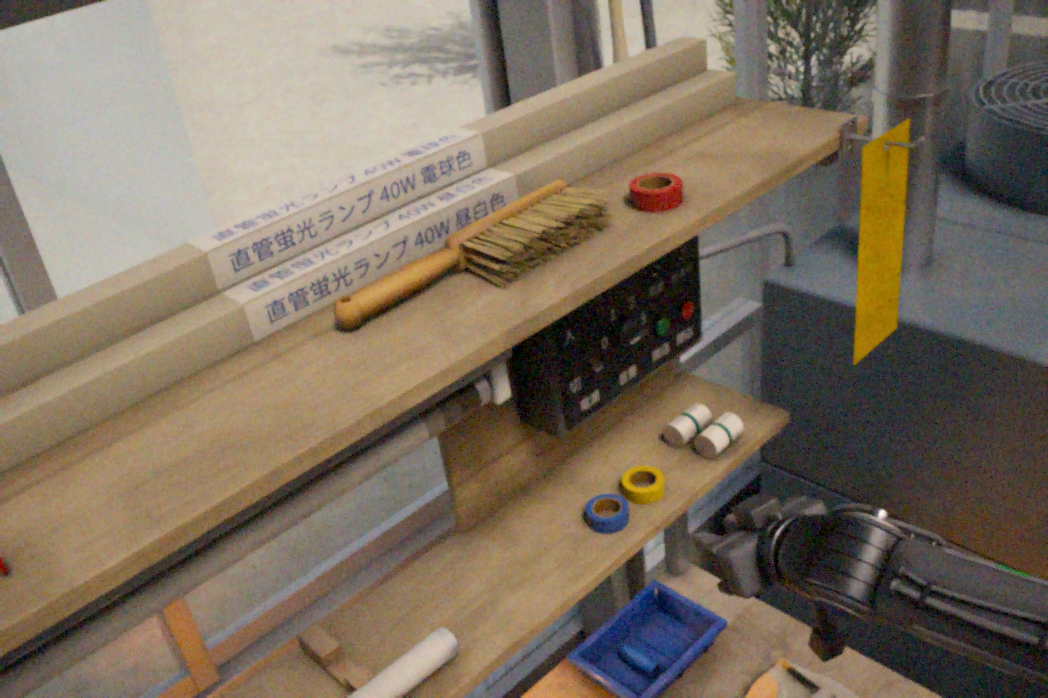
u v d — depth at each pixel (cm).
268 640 144.4
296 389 71.8
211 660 135.3
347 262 82.7
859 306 106.8
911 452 158.3
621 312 112.7
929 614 69.5
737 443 124.0
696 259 120.0
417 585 109.5
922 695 132.7
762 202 199.2
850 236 173.6
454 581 109.4
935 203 155.8
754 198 94.2
